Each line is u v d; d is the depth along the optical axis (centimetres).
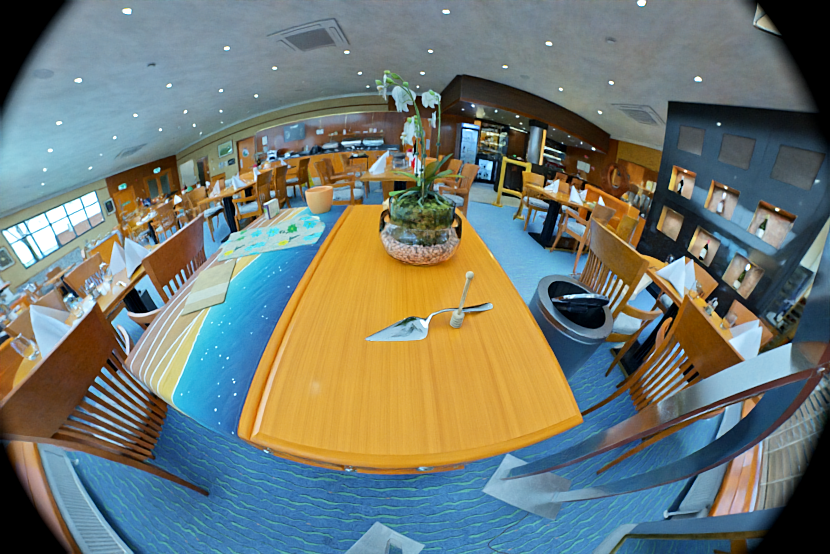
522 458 65.6
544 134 387.9
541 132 381.9
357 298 41.2
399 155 255.1
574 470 51.0
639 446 31.4
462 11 95.2
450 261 54.4
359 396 24.9
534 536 27.7
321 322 35.3
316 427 20.2
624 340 75.3
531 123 382.2
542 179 295.5
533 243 267.2
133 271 45.3
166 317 27.8
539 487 49.1
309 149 604.3
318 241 61.0
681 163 83.3
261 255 53.5
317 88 391.5
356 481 59.0
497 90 336.6
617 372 94.7
